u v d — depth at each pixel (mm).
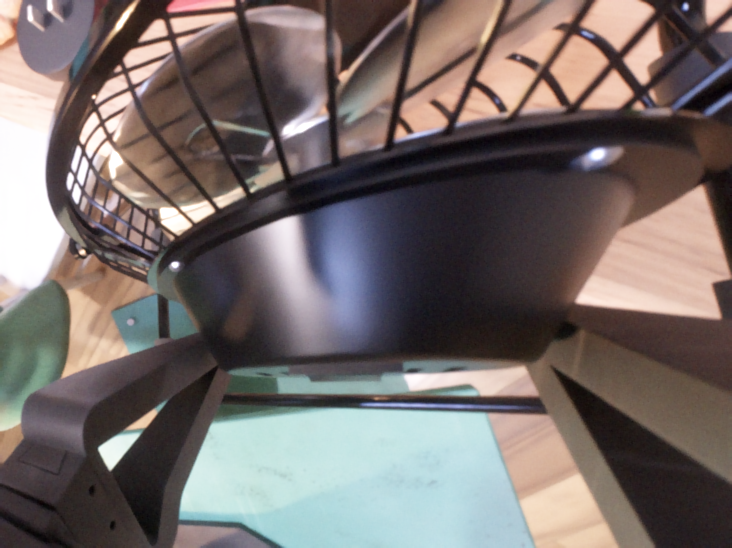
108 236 119
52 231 569
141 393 76
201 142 79
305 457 281
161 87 67
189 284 79
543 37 128
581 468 55
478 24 51
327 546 296
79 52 59
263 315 64
